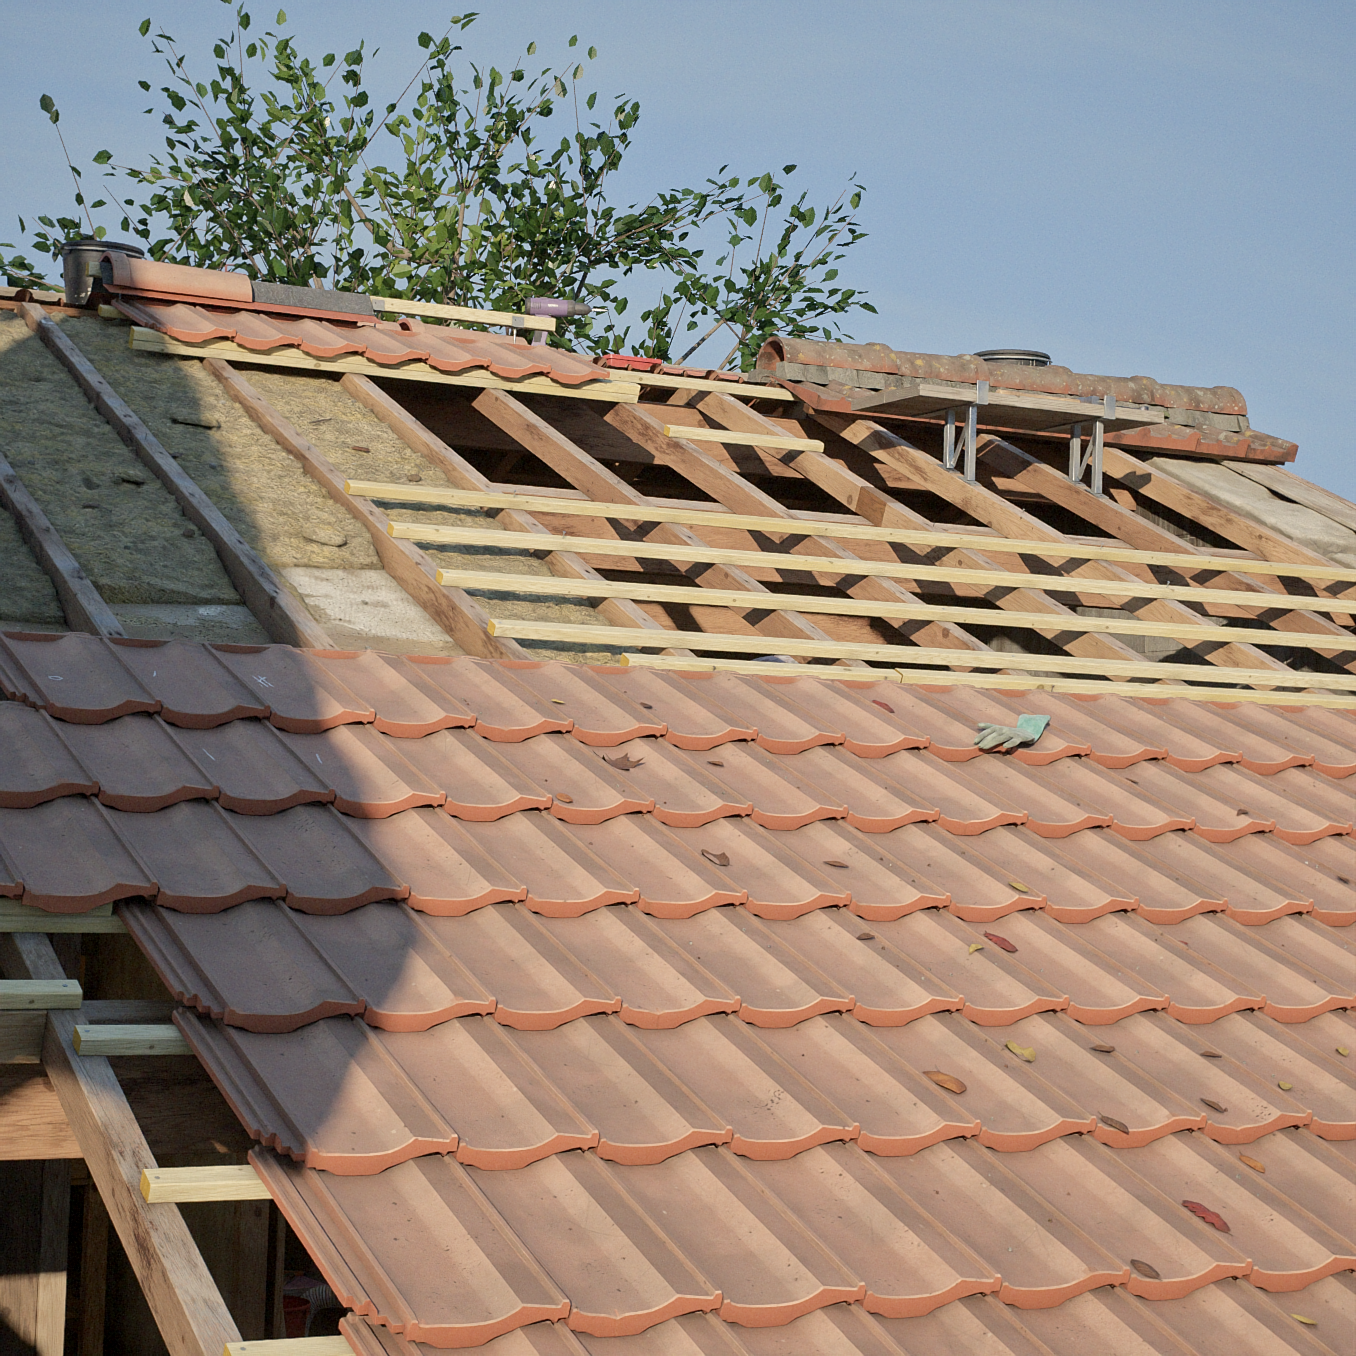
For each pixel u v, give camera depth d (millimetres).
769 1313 3178
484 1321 3011
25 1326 5050
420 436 7257
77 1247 9799
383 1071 3535
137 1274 3221
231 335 7587
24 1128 3773
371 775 4565
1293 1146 3929
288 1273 9771
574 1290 3118
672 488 9546
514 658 5574
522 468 9297
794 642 6019
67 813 4141
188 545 5947
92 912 3909
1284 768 5754
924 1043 4035
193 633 5548
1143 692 6263
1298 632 7454
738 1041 3862
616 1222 3273
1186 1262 3488
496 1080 3582
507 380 8019
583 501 6832
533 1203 3331
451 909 4127
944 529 7854
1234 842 5257
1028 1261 3419
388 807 4450
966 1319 3265
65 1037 3602
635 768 4917
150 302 7890
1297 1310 3490
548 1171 3409
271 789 4397
